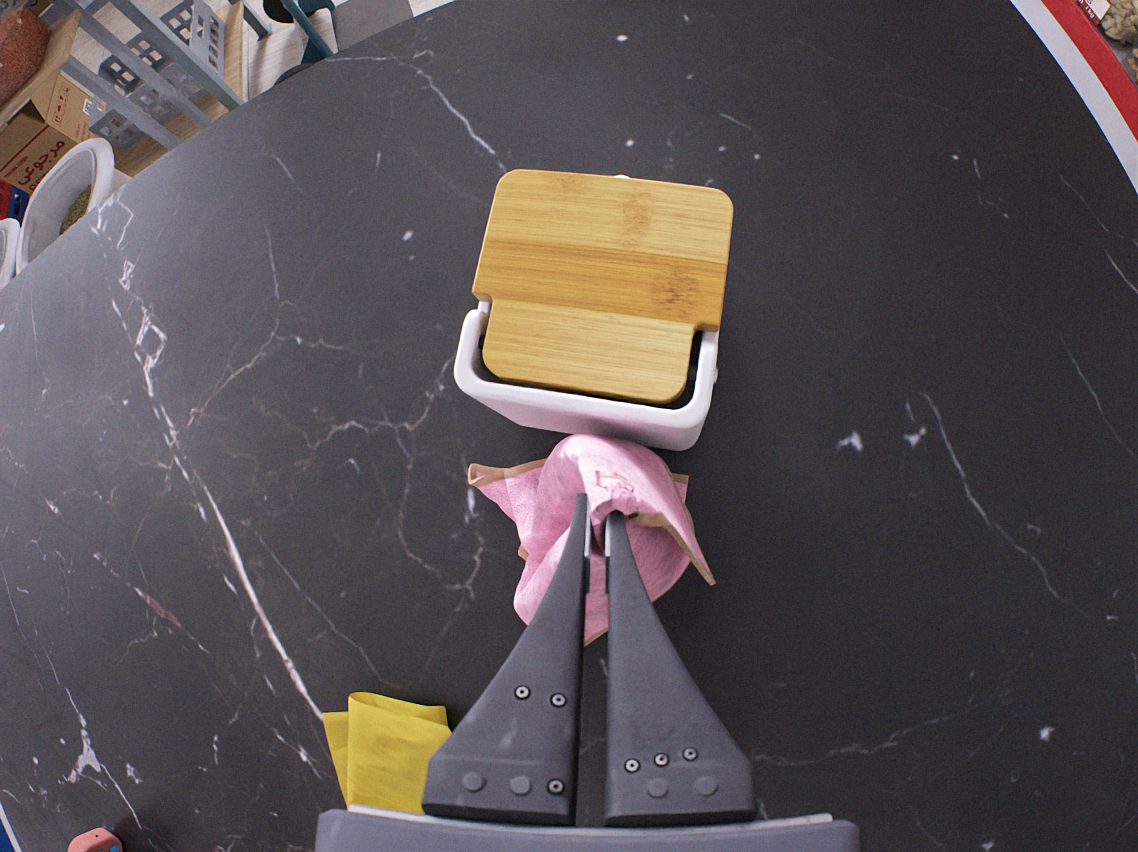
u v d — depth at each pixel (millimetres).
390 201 416
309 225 425
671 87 397
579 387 268
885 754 315
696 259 268
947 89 366
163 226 454
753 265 371
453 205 407
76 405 445
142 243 456
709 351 261
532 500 354
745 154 382
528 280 278
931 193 359
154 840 378
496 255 282
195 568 401
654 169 389
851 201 367
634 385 264
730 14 400
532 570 357
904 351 349
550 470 292
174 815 378
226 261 434
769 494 351
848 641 331
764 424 357
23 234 919
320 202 426
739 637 341
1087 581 306
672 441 310
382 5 1570
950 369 343
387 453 389
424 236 407
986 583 320
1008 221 347
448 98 423
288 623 384
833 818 313
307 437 400
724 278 265
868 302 356
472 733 132
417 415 390
